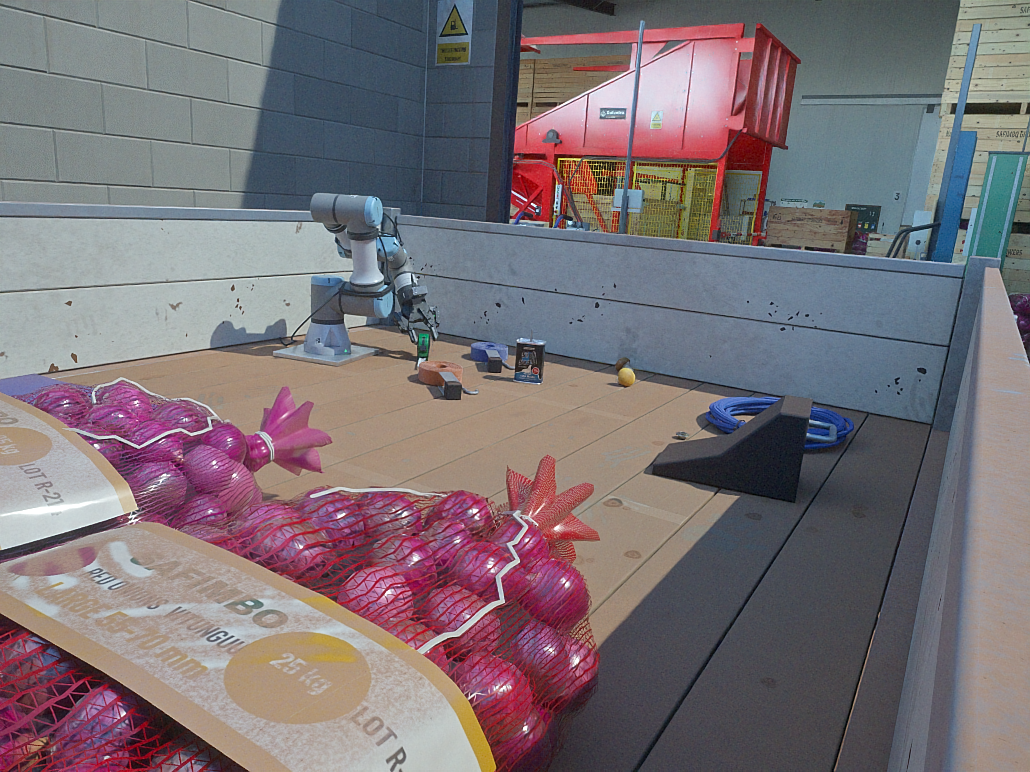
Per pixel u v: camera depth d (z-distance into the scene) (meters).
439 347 2.273
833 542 1.081
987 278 1.220
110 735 0.356
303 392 1.675
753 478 1.235
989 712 0.116
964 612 0.147
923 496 1.292
